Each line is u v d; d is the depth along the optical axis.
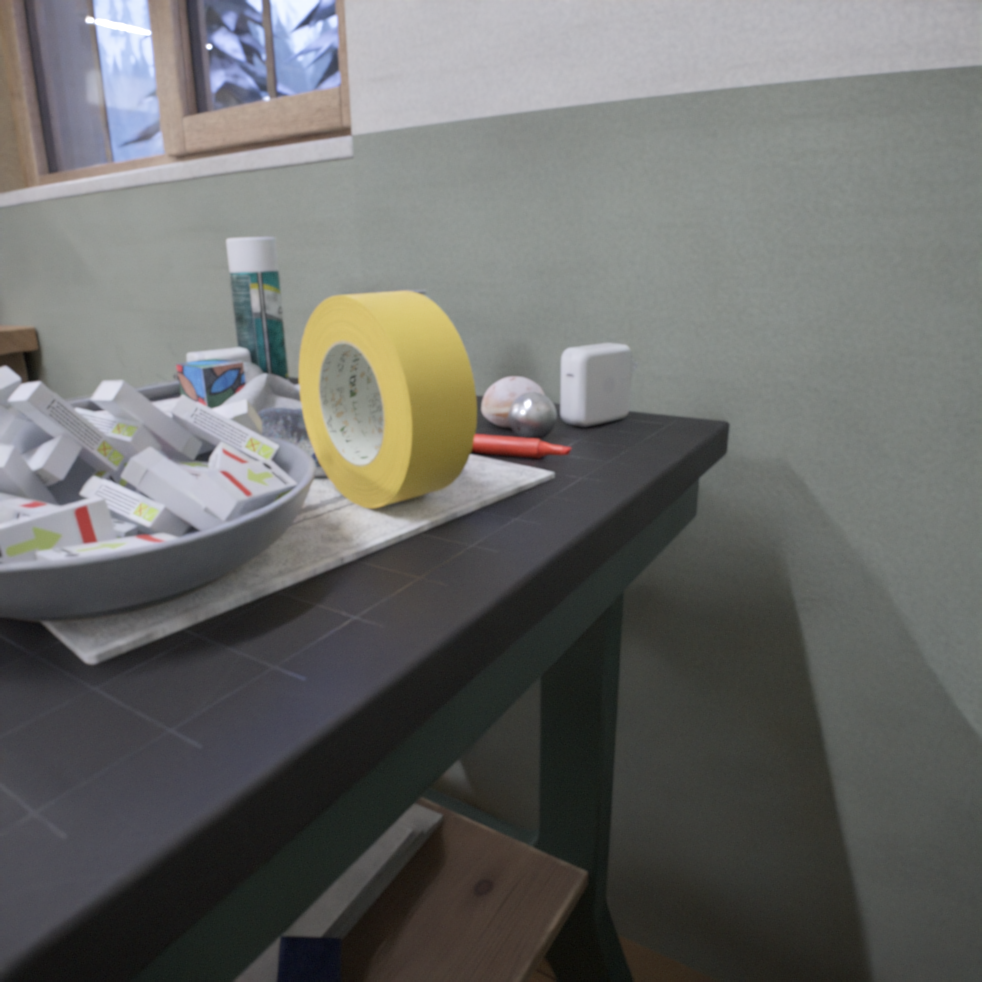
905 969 0.866
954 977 0.834
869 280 0.686
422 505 0.471
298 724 0.259
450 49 0.847
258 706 0.269
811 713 0.842
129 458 0.431
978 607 0.714
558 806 0.839
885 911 0.860
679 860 1.007
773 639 0.842
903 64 0.621
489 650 0.351
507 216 0.871
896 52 0.621
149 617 0.328
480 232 0.896
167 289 1.252
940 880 0.812
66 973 0.179
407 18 0.865
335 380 0.482
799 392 0.751
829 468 0.756
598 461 0.578
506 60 0.815
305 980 0.689
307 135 1.175
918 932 0.844
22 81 1.558
